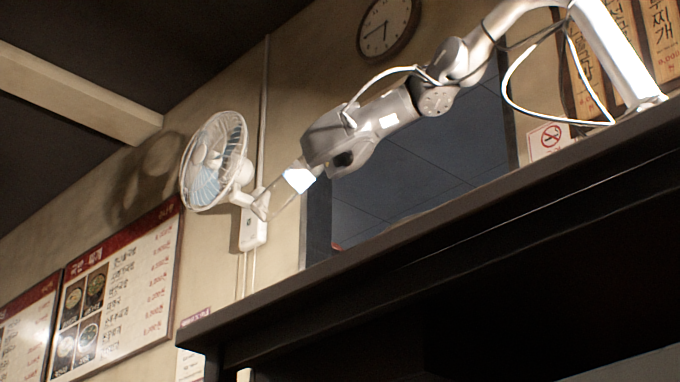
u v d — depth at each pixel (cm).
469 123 423.3
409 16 311.0
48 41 395.3
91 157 478.6
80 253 461.3
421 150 443.7
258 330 131.9
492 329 133.0
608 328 132.7
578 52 249.0
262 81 381.7
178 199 396.1
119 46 398.4
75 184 500.6
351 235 523.4
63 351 429.3
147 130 442.2
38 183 502.2
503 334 134.8
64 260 473.8
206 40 394.8
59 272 467.4
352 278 117.2
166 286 376.1
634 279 117.6
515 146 256.0
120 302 402.7
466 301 123.8
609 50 122.8
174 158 418.8
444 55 146.9
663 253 110.8
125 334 388.3
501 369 130.8
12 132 457.7
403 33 310.5
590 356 143.3
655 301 123.9
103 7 376.2
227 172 339.3
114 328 398.0
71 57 405.0
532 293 121.5
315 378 134.2
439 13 305.6
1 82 408.1
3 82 408.1
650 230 105.5
